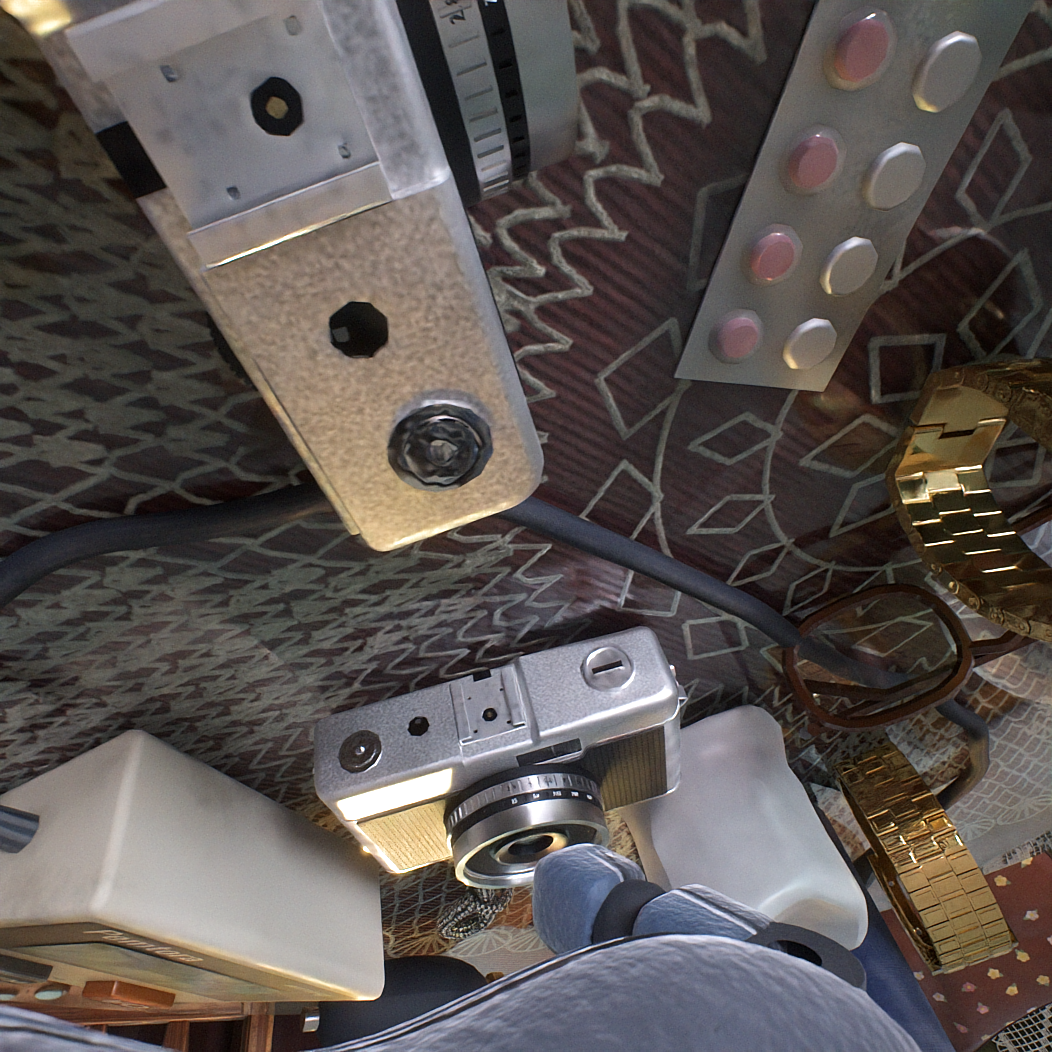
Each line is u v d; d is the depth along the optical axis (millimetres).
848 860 323
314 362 76
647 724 204
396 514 92
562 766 208
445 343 77
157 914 179
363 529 92
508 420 86
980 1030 1229
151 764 199
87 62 55
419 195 67
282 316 72
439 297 74
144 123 60
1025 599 171
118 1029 1772
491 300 77
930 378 179
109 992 239
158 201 65
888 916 1254
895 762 304
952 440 192
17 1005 731
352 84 62
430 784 201
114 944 191
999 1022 1211
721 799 247
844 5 120
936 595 225
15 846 189
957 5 124
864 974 86
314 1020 332
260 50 59
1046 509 222
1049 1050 1197
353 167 66
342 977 231
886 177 140
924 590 226
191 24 54
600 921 106
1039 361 169
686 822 247
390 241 69
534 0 70
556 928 112
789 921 237
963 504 196
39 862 184
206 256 66
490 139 79
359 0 58
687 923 96
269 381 76
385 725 208
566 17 71
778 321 159
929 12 124
